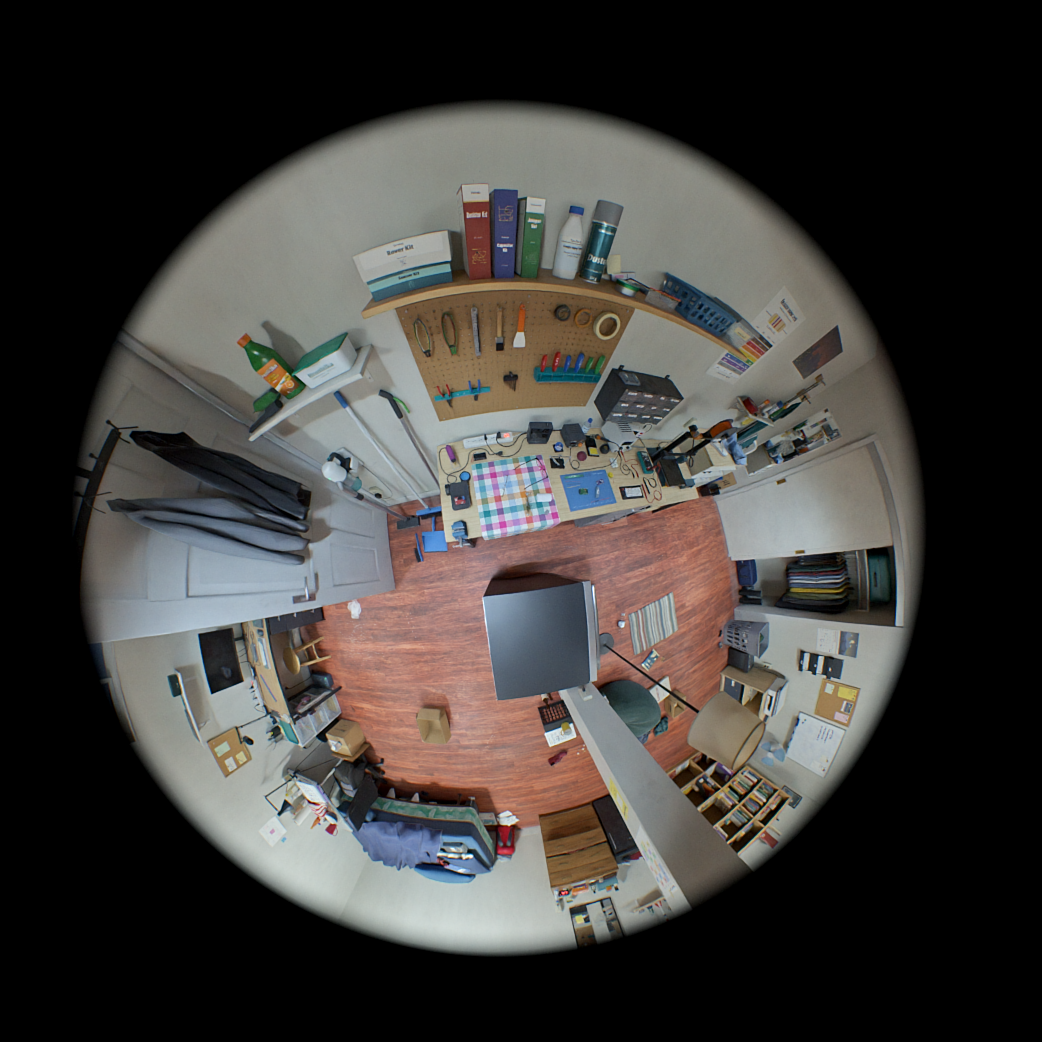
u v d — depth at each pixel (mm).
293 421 535
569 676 777
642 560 1704
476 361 570
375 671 1470
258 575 453
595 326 420
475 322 407
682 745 1144
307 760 729
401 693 1432
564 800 1064
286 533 578
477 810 1003
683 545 1732
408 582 1663
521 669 789
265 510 475
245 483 373
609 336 448
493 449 1060
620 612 1606
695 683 1370
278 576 555
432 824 653
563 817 886
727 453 991
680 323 251
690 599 1605
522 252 174
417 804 872
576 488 1014
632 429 1004
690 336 391
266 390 342
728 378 535
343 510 1137
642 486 1018
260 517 453
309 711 860
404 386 622
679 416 977
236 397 277
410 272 182
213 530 252
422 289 219
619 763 466
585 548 1730
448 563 1701
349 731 1136
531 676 781
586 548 1730
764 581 1367
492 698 1447
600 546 1734
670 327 384
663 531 1764
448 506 994
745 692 899
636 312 365
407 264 161
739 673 1123
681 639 1514
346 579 1040
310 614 1362
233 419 328
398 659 1510
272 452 563
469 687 1470
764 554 1167
